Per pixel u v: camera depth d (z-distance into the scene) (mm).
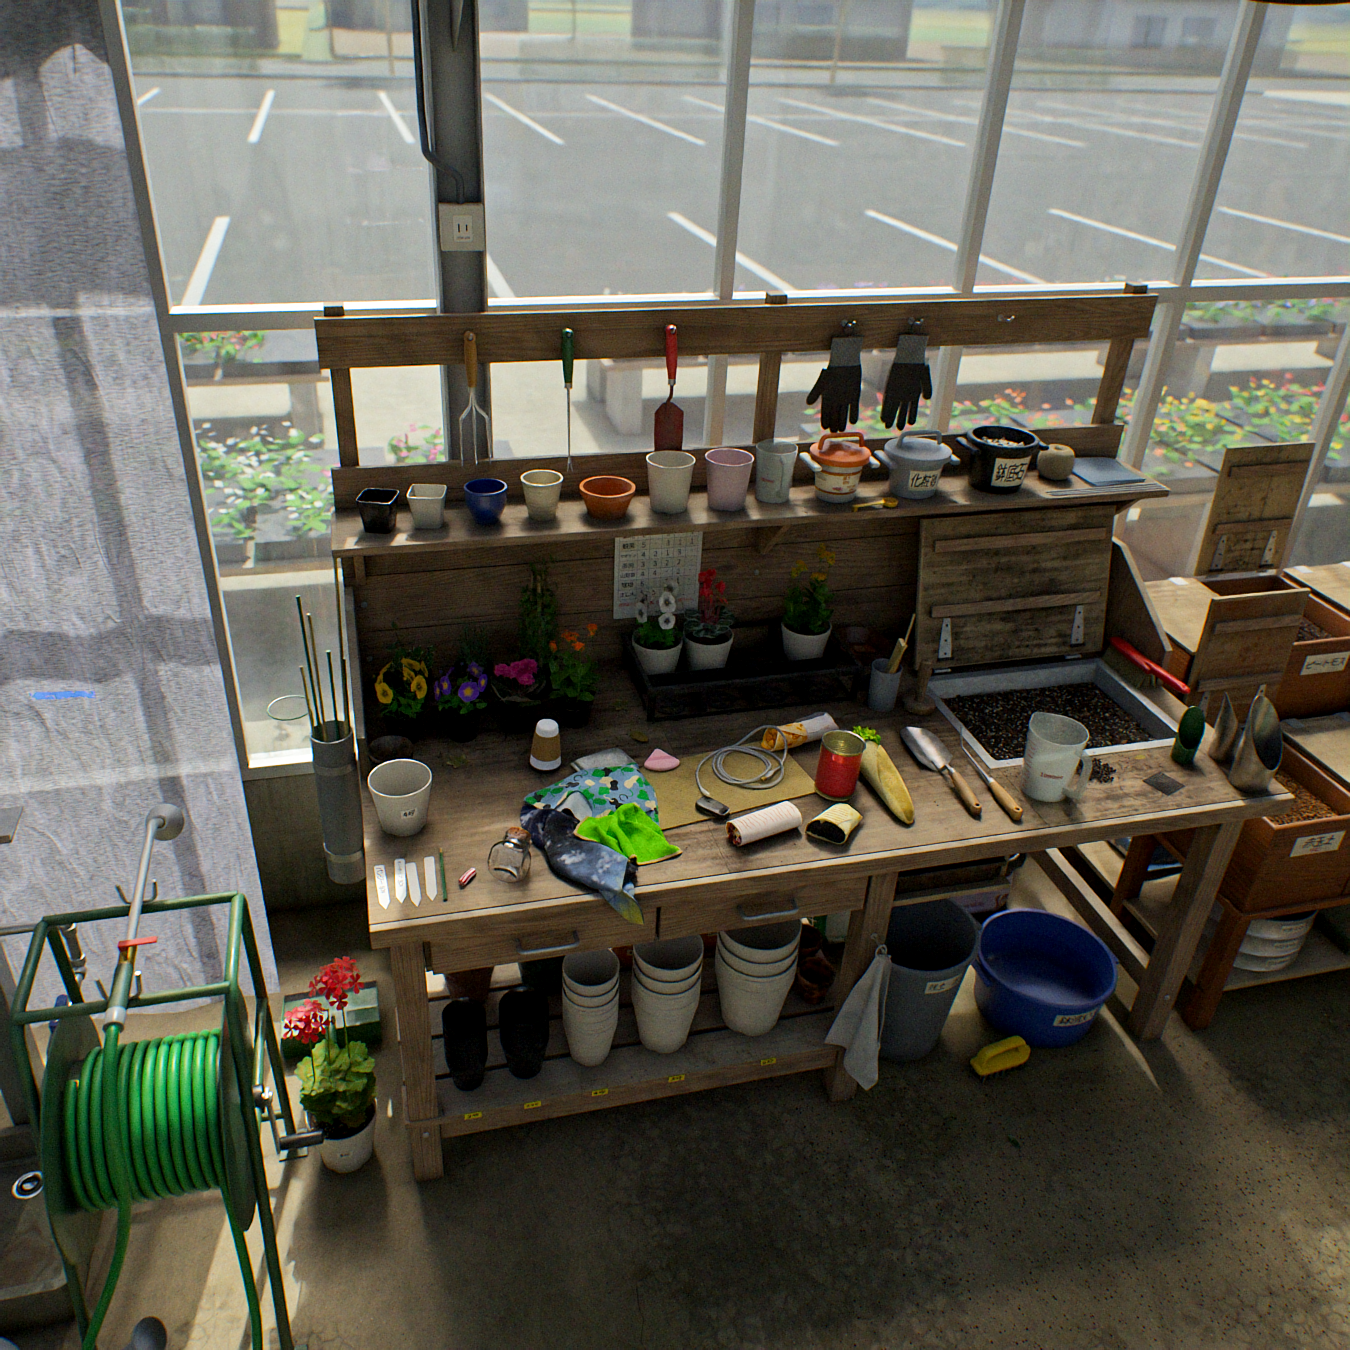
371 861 2098
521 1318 2171
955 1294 2240
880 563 2804
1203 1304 2238
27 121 1723
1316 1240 2363
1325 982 2998
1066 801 2324
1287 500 3034
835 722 2553
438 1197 2383
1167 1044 2801
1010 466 2548
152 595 2161
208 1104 1860
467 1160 2461
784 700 2627
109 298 1877
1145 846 2961
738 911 2203
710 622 2650
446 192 2239
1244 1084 2703
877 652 2830
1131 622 2793
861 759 2277
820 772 2295
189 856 2472
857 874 2162
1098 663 2817
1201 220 2729
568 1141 2510
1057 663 2811
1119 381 2730
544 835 2138
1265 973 2831
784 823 2183
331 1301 2188
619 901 2032
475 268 2325
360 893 3137
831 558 2761
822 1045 2514
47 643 2148
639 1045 2498
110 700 2229
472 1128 2383
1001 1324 2191
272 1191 2383
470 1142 2500
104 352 1919
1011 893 3262
